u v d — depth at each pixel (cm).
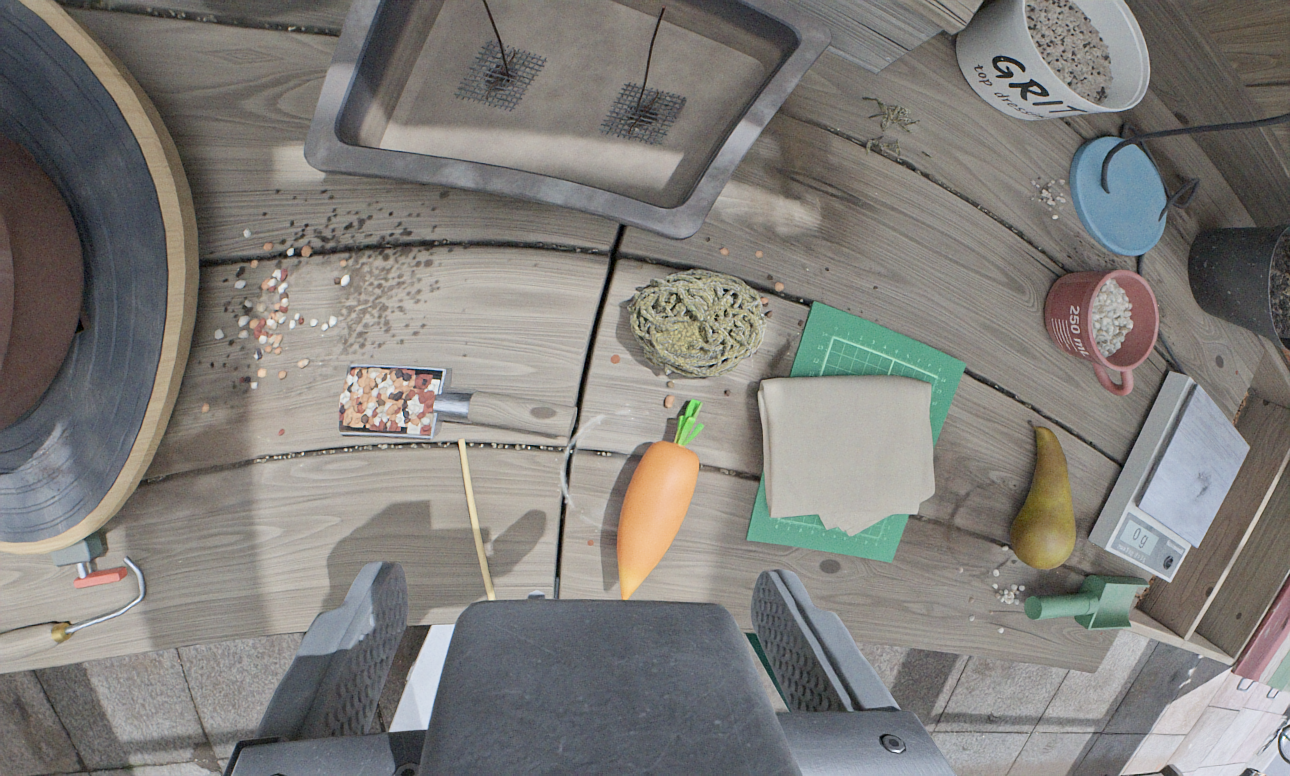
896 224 23.3
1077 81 12.8
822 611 13.7
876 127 17.1
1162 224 26.0
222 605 16.6
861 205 21.6
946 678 185.4
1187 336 36.8
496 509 26.1
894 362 30.8
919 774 8.3
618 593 34.5
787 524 36.7
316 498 18.1
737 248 21.4
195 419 8.6
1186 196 24.3
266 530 16.6
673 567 35.2
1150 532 50.2
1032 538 42.5
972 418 36.8
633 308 20.8
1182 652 254.6
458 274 14.7
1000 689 203.9
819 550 39.8
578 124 10.4
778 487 32.9
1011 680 203.1
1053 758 263.0
